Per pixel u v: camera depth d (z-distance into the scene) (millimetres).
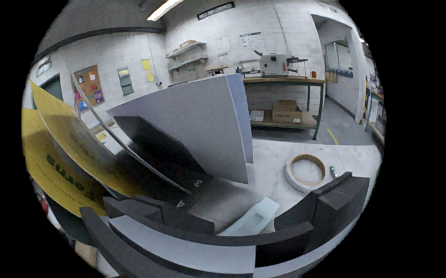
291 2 627
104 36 1152
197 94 60
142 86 2201
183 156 147
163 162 219
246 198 119
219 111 61
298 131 1358
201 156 124
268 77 1241
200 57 1966
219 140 83
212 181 160
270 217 71
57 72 520
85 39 811
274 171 143
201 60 2099
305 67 1204
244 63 1818
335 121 1139
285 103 1470
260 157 181
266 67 1153
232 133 70
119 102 1805
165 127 111
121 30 1361
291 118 1228
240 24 1446
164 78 2681
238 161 94
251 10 1171
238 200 119
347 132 755
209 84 51
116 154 283
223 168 122
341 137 782
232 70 2010
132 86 2000
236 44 1706
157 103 85
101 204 66
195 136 95
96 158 93
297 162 139
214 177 167
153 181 170
